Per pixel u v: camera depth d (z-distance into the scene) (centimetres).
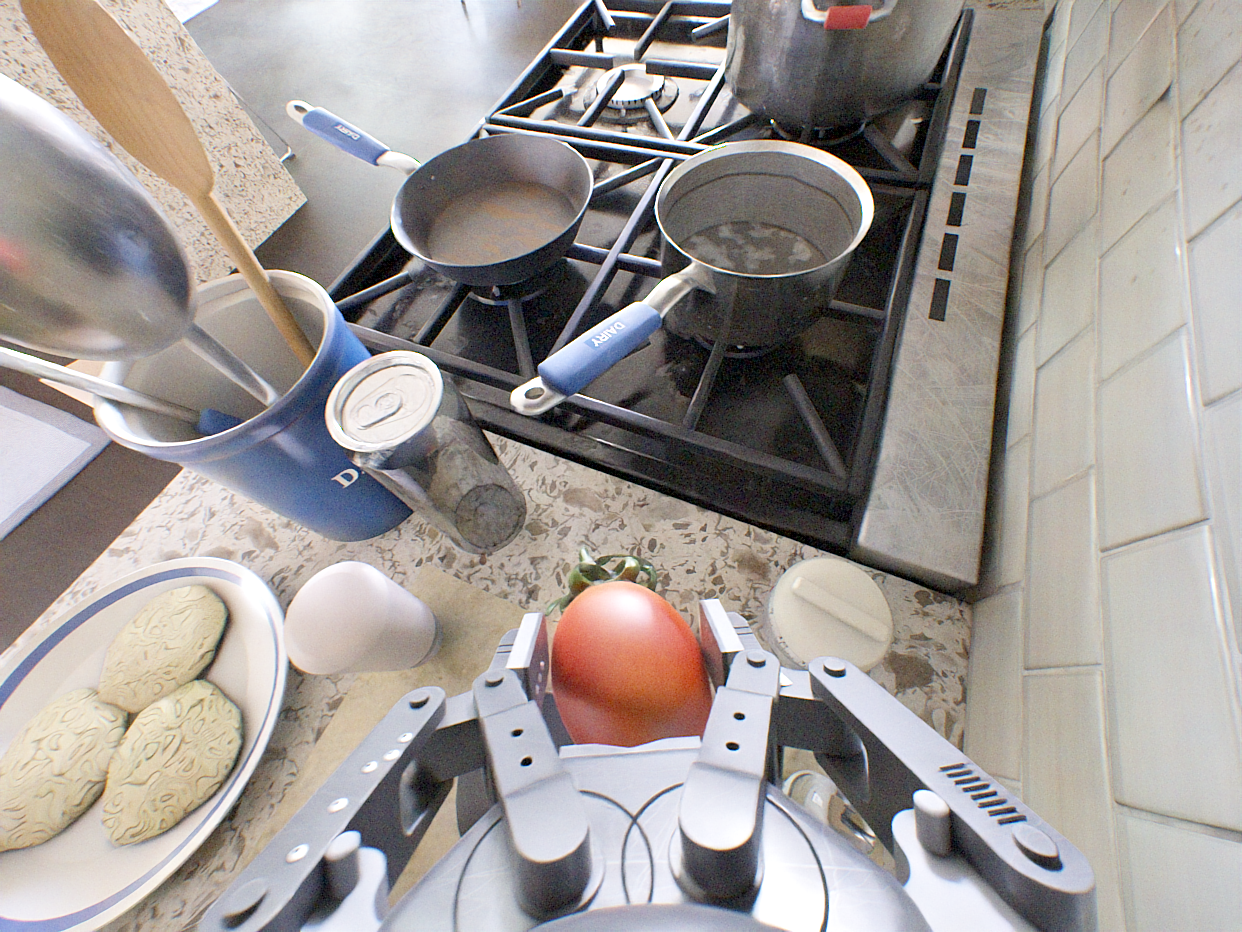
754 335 39.5
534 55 266.8
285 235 210.2
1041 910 7.5
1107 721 21.1
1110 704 20.9
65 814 31.3
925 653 31.9
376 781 10.2
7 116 13.2
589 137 59.3
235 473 28.0
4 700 35.0
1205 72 29.7
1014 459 33.7
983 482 34.8
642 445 42.7
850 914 7.2
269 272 31.1
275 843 9.0
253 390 24.3
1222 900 15.8
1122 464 24.4
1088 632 23.1
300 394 26.4
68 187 14.3
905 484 35.2
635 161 56.9
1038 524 28.9
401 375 25.8
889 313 41.4
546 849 7.5
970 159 51.4
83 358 16.7
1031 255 42.2
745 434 42.2
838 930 7.0
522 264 44.1
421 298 54.3
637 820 8.8
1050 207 41.9
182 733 32.2
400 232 47.0
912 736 10.2
